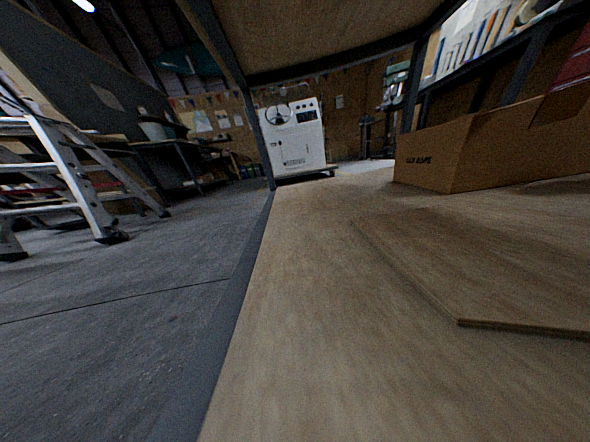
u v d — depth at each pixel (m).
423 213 0.351
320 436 0.116
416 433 0.113
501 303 0.161
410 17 0.800
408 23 0.831
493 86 2.517
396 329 0.161
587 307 0.156
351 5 0.651
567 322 0.146
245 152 5.791
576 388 0.127
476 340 0.149
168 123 3.488
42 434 0.347
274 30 0.663
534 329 0.147
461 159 0.420
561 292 0.167
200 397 0.154
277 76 0.900
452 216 0.320
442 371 0.134
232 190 3.252
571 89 0.371
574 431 0.114
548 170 0.428
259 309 0.206
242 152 5.788
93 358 0.445
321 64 0.891
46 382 0.424
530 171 0.429
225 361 0.162
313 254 0.297
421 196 0.483
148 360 0.406
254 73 0.885
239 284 0.274
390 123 4.425
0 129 1.258
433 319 0.165
